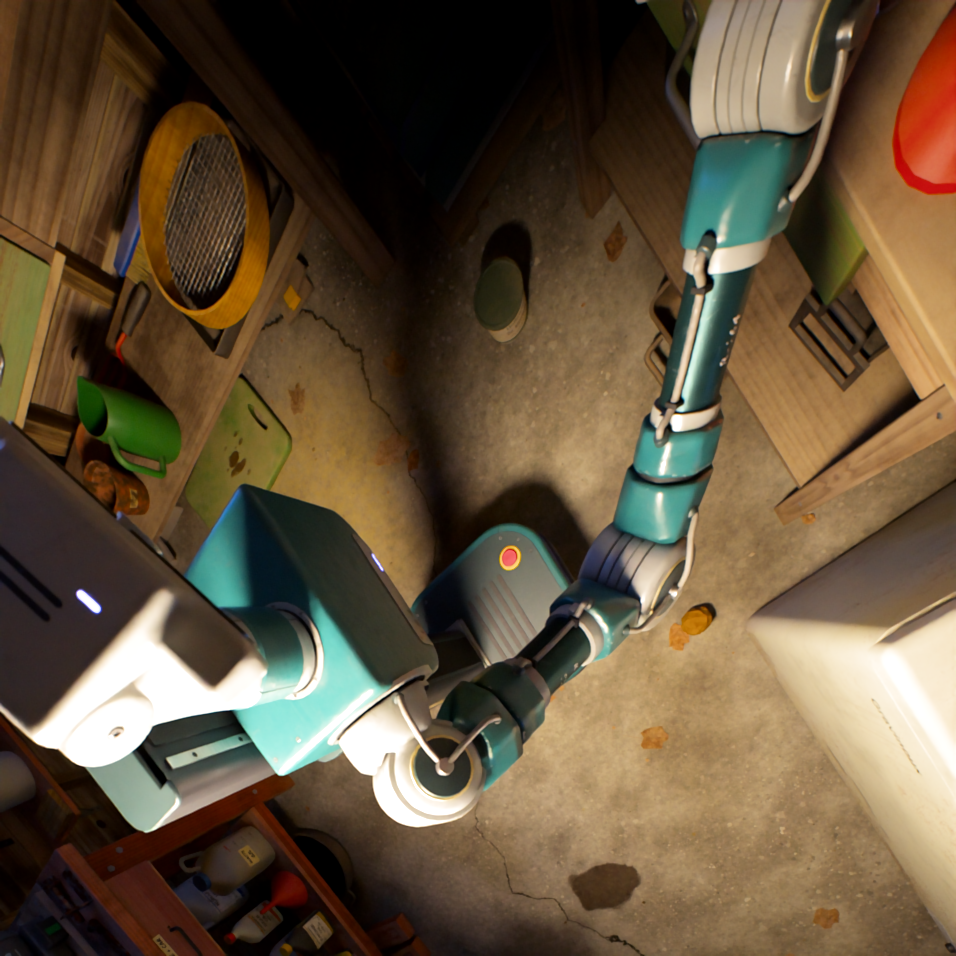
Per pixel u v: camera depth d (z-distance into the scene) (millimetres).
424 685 460
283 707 452
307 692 433
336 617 400
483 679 489
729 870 1397
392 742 440
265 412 1388
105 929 1205
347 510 1431
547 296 1073
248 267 1019
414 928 1984
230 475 1505
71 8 601
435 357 1199
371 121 1040
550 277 1060
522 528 1064
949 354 410
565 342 1091
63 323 1365
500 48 874
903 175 384
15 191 696
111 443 1196
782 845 1316
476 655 1182
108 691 222
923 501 969
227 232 1090
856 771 942
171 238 1104
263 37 1085
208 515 1590
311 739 454
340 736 495
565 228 1021
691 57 472
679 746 1322
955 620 431
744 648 1179
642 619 529
